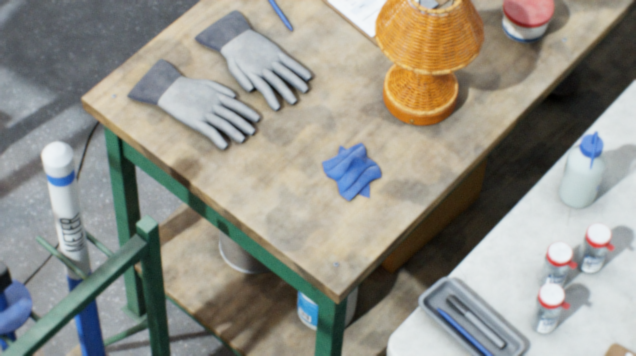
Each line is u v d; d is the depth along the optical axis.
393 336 2.708
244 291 3.349
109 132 2.989
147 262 2.787
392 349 2.693
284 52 2.992
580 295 2.769
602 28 3.058
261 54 2.951
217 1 3.061
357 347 3.280
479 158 2.878
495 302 2.754
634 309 2.755
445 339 2.707
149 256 2.762
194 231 3.434
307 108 2.915
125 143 2.995
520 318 2.737
